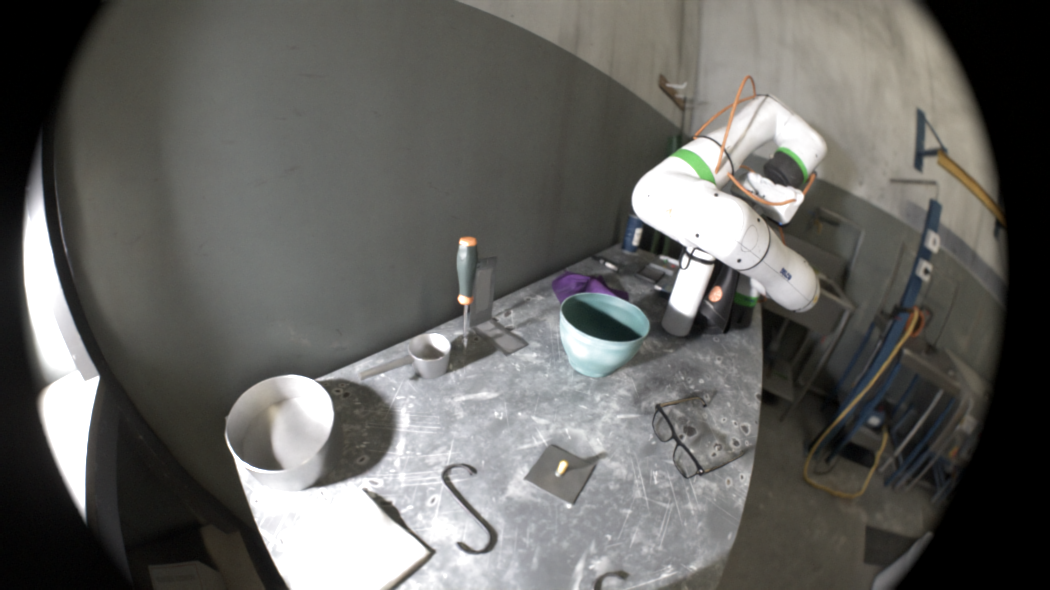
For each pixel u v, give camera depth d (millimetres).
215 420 289
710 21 1378
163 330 211
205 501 229
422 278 558
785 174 469
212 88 185
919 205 659
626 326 570
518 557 235
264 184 291
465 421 412
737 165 514
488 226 645
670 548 231
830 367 1389
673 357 587
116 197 121
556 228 857
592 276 887
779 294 481
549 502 304
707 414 436
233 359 310
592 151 863
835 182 1178
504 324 653
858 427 787
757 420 408
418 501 285
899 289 896
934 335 602
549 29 544
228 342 300
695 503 285
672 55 1163
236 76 203
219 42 162
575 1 558
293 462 281
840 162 1109
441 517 271
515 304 733
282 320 367
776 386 1411
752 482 987
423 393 450
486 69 481
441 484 313
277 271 343
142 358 181
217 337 285
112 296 136
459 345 572
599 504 300
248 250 300
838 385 1224
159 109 137
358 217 418
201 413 267
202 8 115
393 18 317
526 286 844
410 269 530
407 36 348
